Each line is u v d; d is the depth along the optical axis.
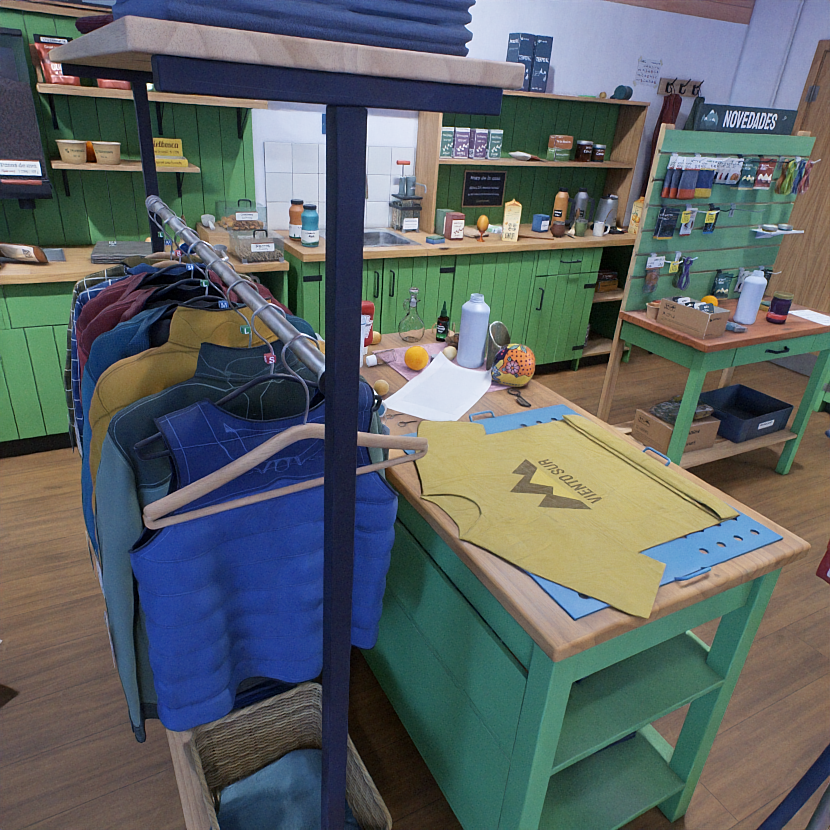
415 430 1.587
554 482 1.389
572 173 4.370
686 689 1.375
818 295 4.448
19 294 2.664
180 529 0.928
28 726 1.748
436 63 0.578
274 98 0.531
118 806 1.573
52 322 2.765
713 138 2.661
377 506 1.119
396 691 1.672
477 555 1.160
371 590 1.198
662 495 1.371
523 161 3.914
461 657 1.319
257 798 1.434
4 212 2.956
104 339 1.221
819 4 4.185
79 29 0.912
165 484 1.030
